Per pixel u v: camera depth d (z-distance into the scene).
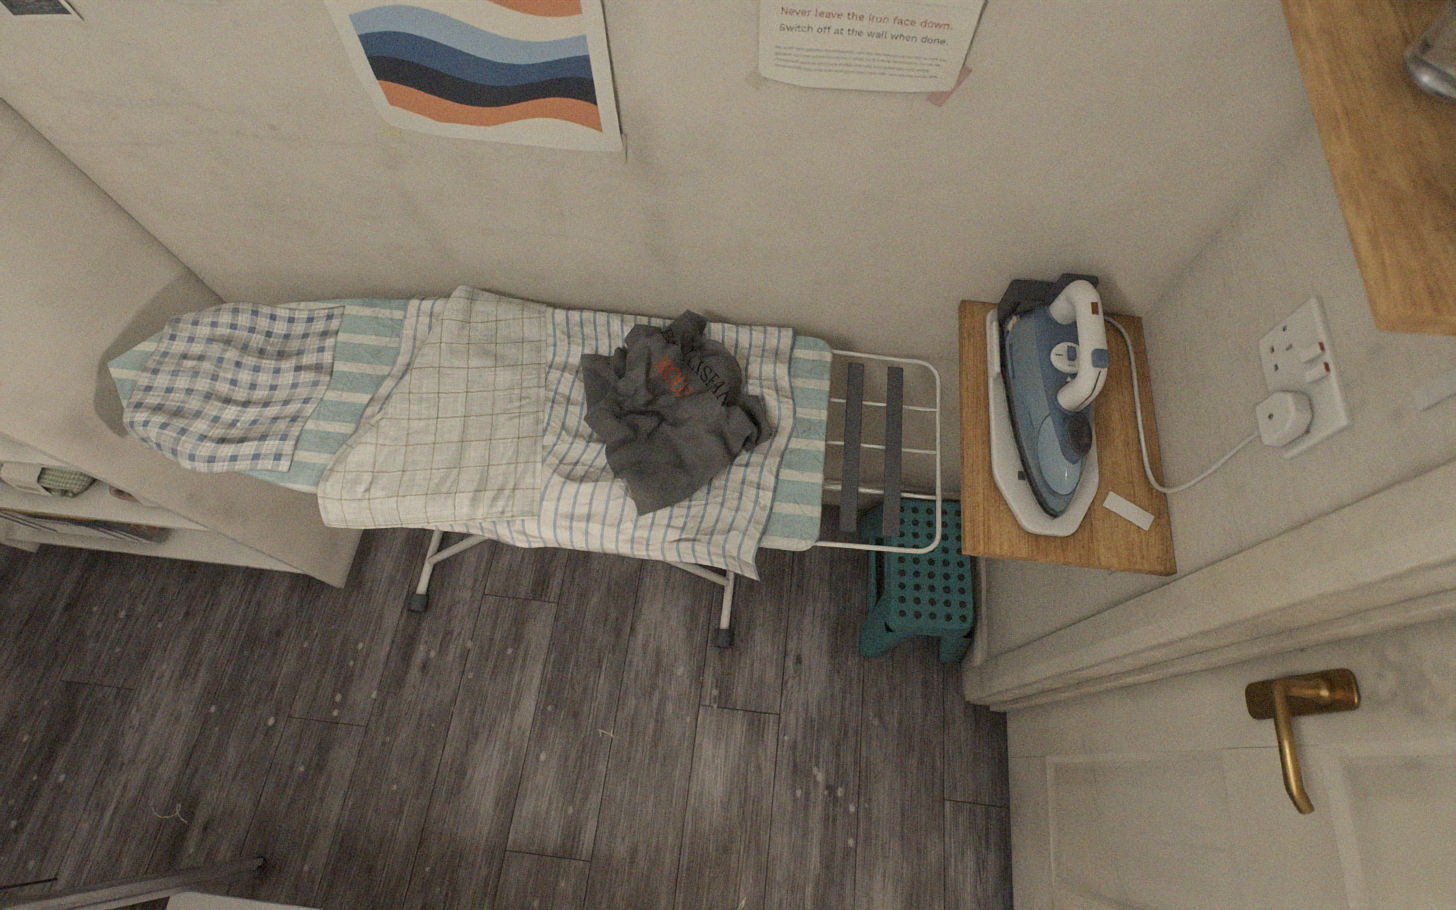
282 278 1.240
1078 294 0.874
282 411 1.045
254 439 1.027
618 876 1.554
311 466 1.011
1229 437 0.835
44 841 1.582
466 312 1.101
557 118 0.849
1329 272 0.707
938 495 1.007
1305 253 0.742
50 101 0.924
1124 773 1.152
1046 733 1.443
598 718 1.684
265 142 0.947
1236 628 0.793
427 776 1.634
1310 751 0.772
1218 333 0.876
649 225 1.010
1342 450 0.668
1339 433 0.673
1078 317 0.863
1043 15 0.679
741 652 1.745
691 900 1.536
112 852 1.573
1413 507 0.571
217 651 1.747
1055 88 0.747
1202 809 0.944
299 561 1.624
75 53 0.850
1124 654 1.012
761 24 0.713
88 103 0.920
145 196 1.078
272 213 1.081
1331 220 0.711
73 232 1.037
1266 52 0.687
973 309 1.071
